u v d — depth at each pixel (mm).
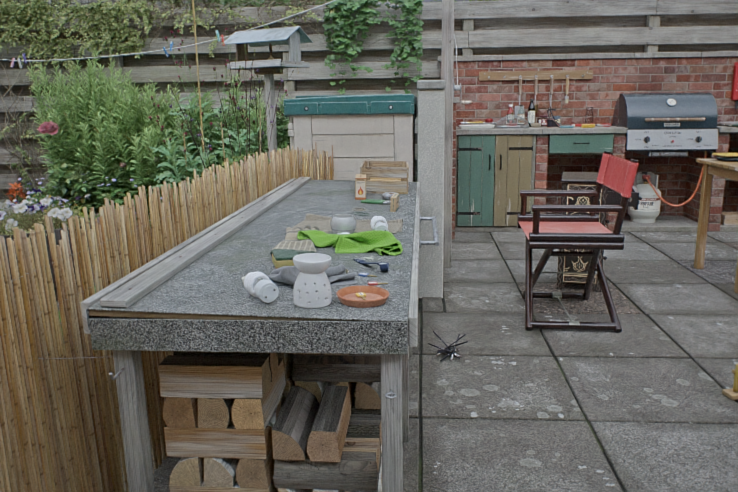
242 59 4762
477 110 5977
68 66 6138
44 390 1475
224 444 1511
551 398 2477
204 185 2451
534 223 3084
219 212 2594
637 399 2457
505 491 1888
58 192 5329
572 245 3080
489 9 5884
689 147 5333
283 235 2133
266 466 1526
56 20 6063
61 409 1532
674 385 2572
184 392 1487
